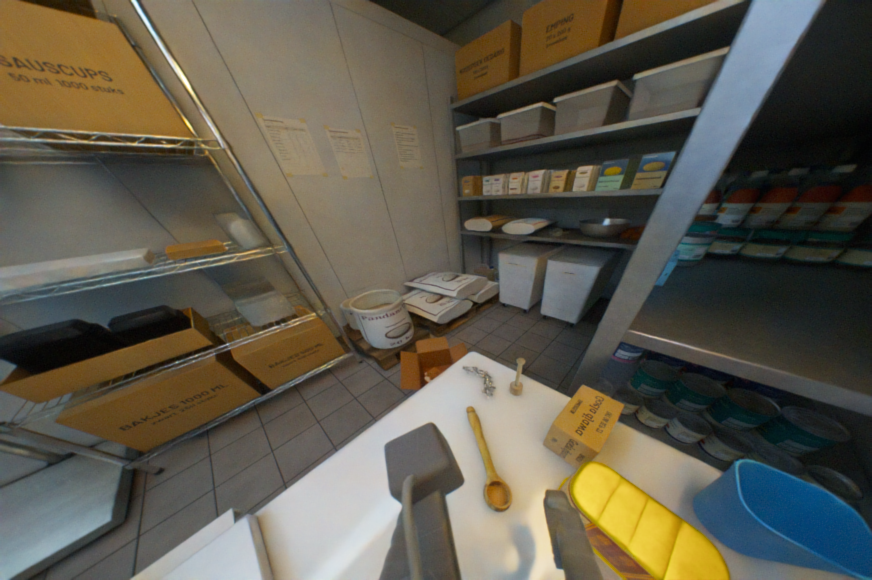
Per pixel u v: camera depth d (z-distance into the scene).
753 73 0.160
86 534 0.741
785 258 0.505
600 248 1.596
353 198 1.469
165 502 0.860
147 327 0.864
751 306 0.360
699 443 0.472
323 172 1.298
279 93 1.055
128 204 0.891
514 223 1.749
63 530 0.751
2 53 0.481
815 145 1.057
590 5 0.977
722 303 0.373
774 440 0.452
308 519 0.244
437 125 1.675
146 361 0.832
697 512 0.222
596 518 0.180
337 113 1.235
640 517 0.179
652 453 0.280
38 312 0.849
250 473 0.933
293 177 1.213
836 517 0.172
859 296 0.366
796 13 0.140
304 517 0.246
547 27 1.092
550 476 0.265
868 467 0.416
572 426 0.248
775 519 0.203
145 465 0.913
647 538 0.169
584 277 1.377
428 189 1.846
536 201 2.014
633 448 0.287
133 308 1.007
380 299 1.520
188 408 0.948
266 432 1.096
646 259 0.261
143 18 0.551
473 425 0.315
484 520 0.234
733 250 0.542
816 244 0.470
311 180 1.274
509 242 2.430
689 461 0.270
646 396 0.583
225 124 0.980
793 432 0.424
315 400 1.250
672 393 0.547
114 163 0.825
